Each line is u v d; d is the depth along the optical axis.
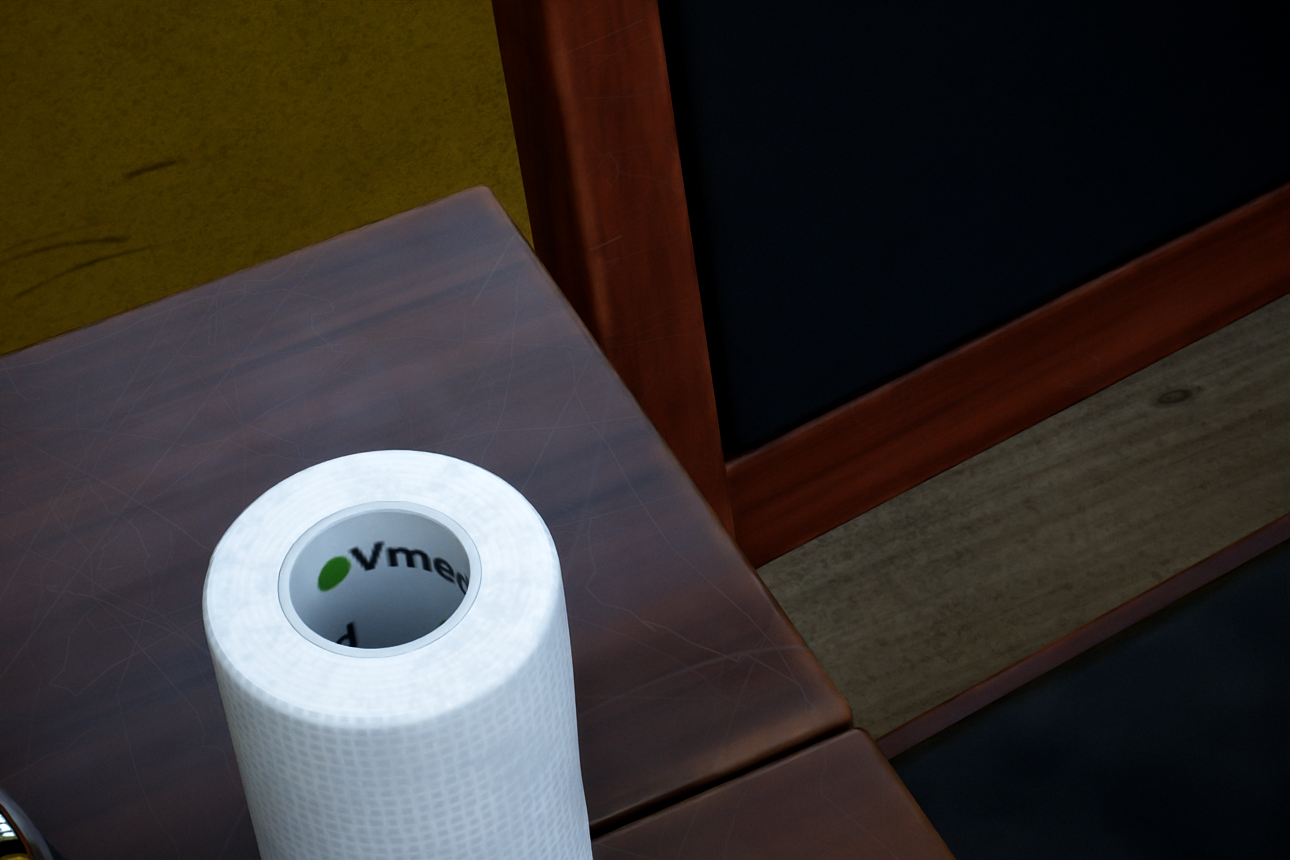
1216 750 0.889
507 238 0.503
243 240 1.216
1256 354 1.528
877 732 1.371
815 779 0.423
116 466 0.471
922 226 0.798
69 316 1.201
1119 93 0.812
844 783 0.422
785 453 0.825
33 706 0.438
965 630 1.411
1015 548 1.445
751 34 0.729
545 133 0.727
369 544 0.366
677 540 0.455
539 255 0.769
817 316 0.794
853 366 0.812
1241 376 1.518
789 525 0.842
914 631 1.412
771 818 0.418
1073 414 1.504
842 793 0.421
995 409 0.864
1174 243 0.870
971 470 1.481
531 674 0.348
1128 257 0.854
